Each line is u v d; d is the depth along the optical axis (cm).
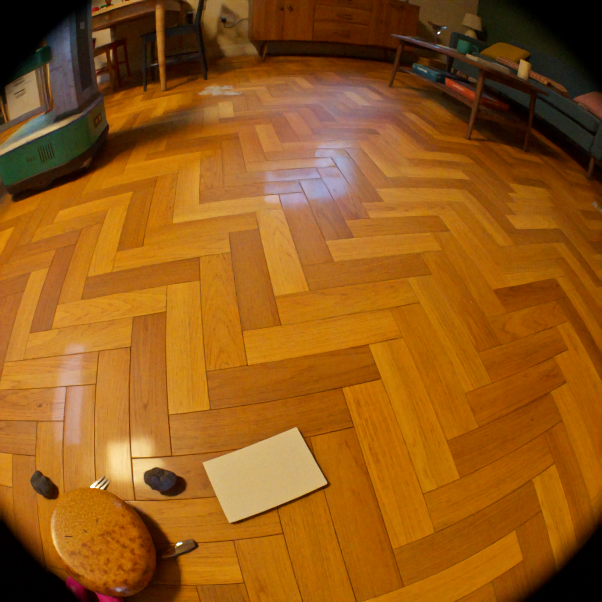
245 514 39.3
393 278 70.8
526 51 188.4
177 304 63.3
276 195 88.5
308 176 96.1
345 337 60.6
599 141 120.0
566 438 46.4
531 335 62.6
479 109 126.7
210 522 38.8
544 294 71.3
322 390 53.8
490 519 38.6
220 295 65.3
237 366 55.7
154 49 181.1
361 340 60.4
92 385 50.5
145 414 48.6
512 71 169.9
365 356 58.3
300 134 117.9
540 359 58.6
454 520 39.3
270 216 82.2
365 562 35.8
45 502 34.5
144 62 161.0
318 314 63.6
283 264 71.6
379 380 55.3
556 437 46.9
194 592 30.9
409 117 146.1
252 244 75.2
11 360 50.5
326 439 48.5
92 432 44.9
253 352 57.7
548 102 151.0
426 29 266.0
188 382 53.1
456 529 38.2
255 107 140.0
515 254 80.5
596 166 180.0
